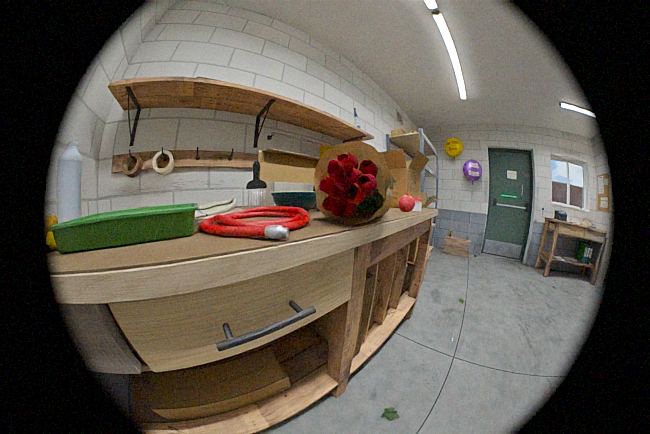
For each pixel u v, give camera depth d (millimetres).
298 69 904
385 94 1790
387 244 479
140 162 373
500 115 1311
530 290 814
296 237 219
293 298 239
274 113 791
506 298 909
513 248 1719
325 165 360
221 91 482
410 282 1134
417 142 1810
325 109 1147
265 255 179
